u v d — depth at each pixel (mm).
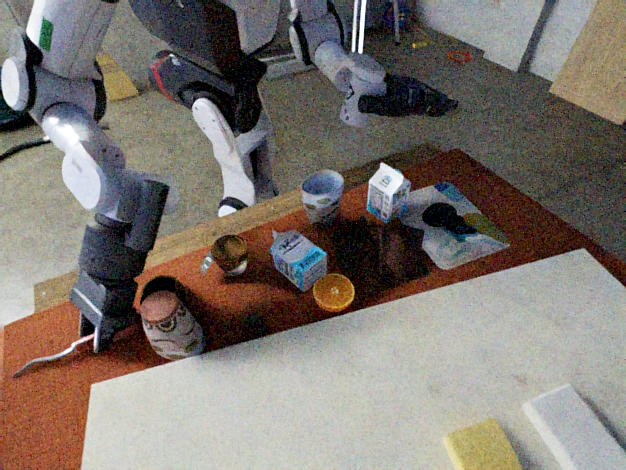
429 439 453
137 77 3208
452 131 2575
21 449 485
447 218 764
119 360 566
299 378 507
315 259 620
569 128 2578
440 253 700
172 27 684
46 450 484
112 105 2905
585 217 1979
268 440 455
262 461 440
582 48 2650
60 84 568
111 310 524
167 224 1991
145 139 2565
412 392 492
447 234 733
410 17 4164
